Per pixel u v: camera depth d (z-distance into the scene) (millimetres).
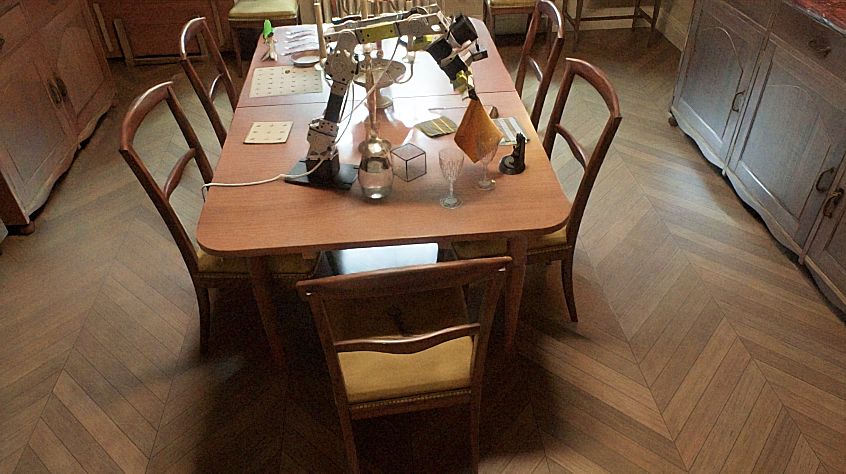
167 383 2246
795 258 2704
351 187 1869
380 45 2513
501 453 1992
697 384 2187
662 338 2359
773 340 2338
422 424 2084
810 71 2428
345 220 1738
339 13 4704
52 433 2091
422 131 2126
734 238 2822
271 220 1746
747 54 2842
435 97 2338
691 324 2412
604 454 1980
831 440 2000
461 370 1687
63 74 3352
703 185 3164
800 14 2462
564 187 3180
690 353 2298
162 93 2078
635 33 4841
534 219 1721
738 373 2221
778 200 2691
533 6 4221
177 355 2350
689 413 2093
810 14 2405
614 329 2401
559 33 2380
